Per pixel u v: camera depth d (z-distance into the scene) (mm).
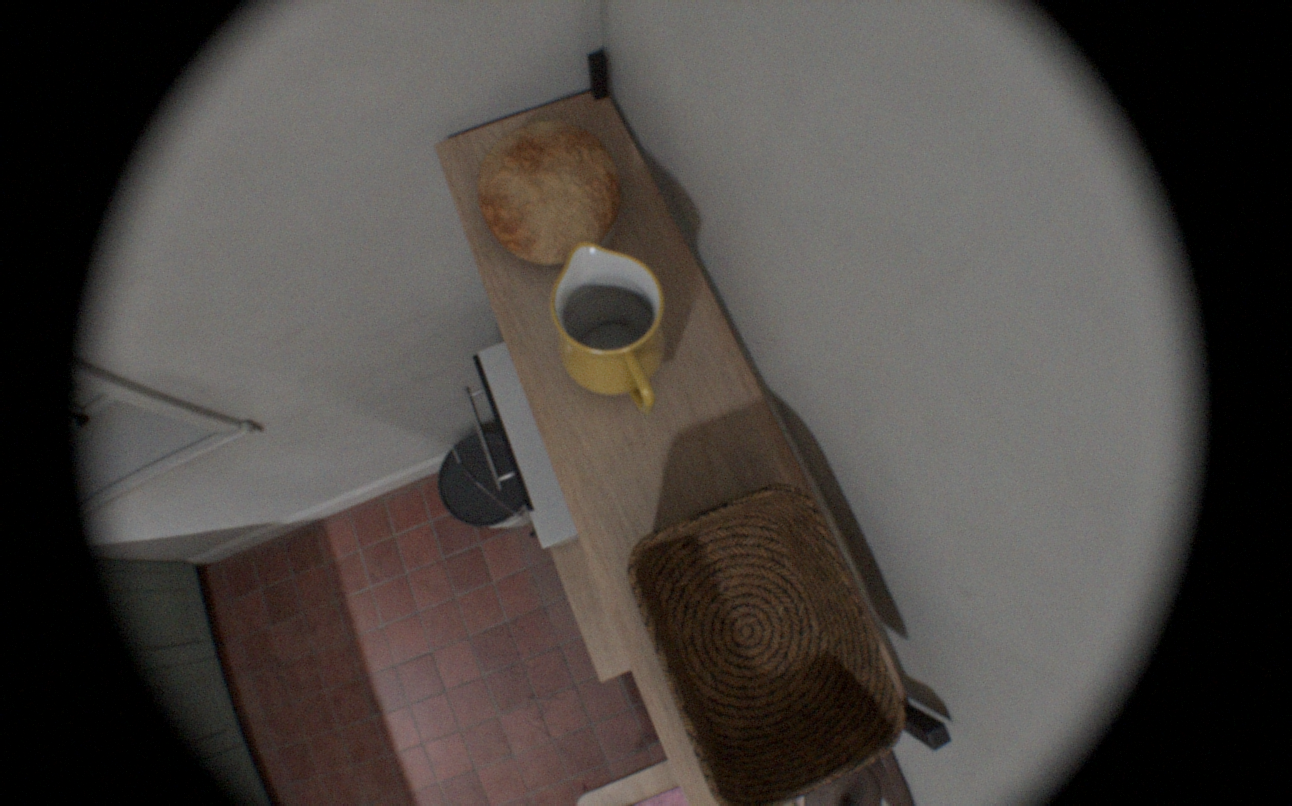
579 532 494
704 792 434
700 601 474
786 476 511
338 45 469
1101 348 177
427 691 1873
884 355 326
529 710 1864
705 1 346
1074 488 213
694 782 436
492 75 588
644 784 1160
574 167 523
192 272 645
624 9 493
